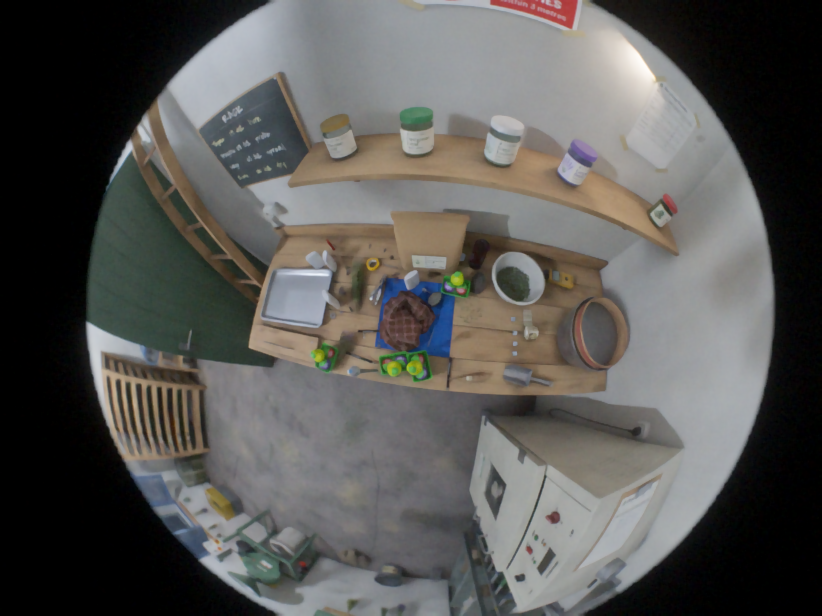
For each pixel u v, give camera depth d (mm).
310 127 430
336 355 840
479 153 444
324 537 1121
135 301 286
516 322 895
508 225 838
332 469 1409
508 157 396
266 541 789
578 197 411
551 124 365
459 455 1467
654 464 244
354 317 907
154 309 443
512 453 695
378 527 1227
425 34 181
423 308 854
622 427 602
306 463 1408
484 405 1583
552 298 924
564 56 155
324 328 894
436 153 442
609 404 746
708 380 214
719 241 178
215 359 961
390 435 1520
